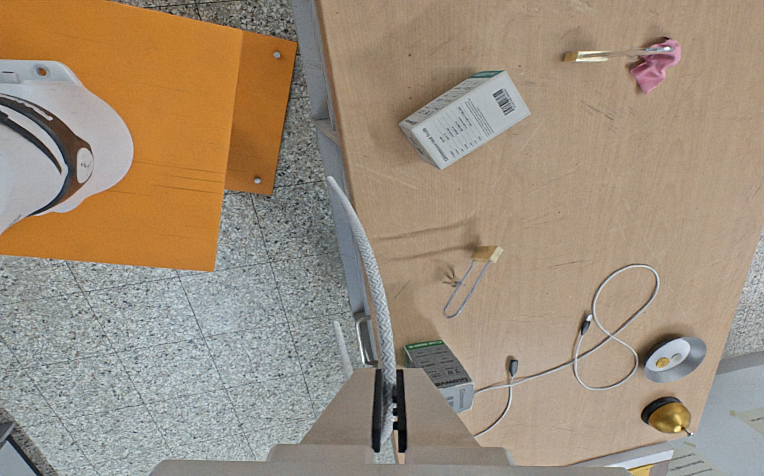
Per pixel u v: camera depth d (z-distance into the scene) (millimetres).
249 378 1733
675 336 801
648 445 949
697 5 530
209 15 1162
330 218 1492
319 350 1736
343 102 502
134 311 1507
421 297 648
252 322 1618
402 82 505
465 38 496
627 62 546
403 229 591
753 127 626
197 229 551
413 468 72
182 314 1548
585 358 780
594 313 727
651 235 681
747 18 550
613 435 906
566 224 640
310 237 1509
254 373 1726
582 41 523
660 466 961
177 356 1622
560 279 685
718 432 1857
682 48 552
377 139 529
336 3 456
